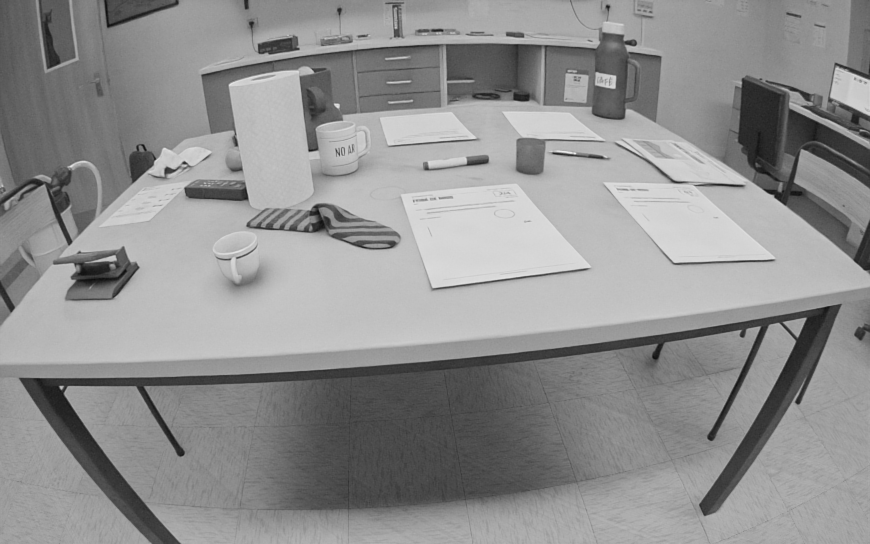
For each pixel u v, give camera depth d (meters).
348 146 0.895
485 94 2.851
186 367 0.490
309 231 0.717
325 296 0.574
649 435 1.258
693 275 0.585
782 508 0.956
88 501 1.052
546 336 0.511
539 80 2.597
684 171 0.906
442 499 1.141
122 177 2.390
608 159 0.979
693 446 1.200
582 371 1.505
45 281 0.646
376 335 0.510
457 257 0.636
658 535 0.983
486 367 1.548
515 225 0.712
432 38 2.419
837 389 1.274
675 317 0.518
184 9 2.517
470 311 0.539
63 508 1.011
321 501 1.138
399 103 2.569
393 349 0.500
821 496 0.945
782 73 2.798
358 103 2.561
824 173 1.048
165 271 0.646
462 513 1.103
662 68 3.070
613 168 0.930
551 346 0.520
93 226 0.827
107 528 0.989
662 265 0.608
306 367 0.504
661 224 0.710
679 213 0.746
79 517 0.998
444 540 1.040
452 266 0.616
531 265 0.610
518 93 2.773
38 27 1.703
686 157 0.992
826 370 1.364
